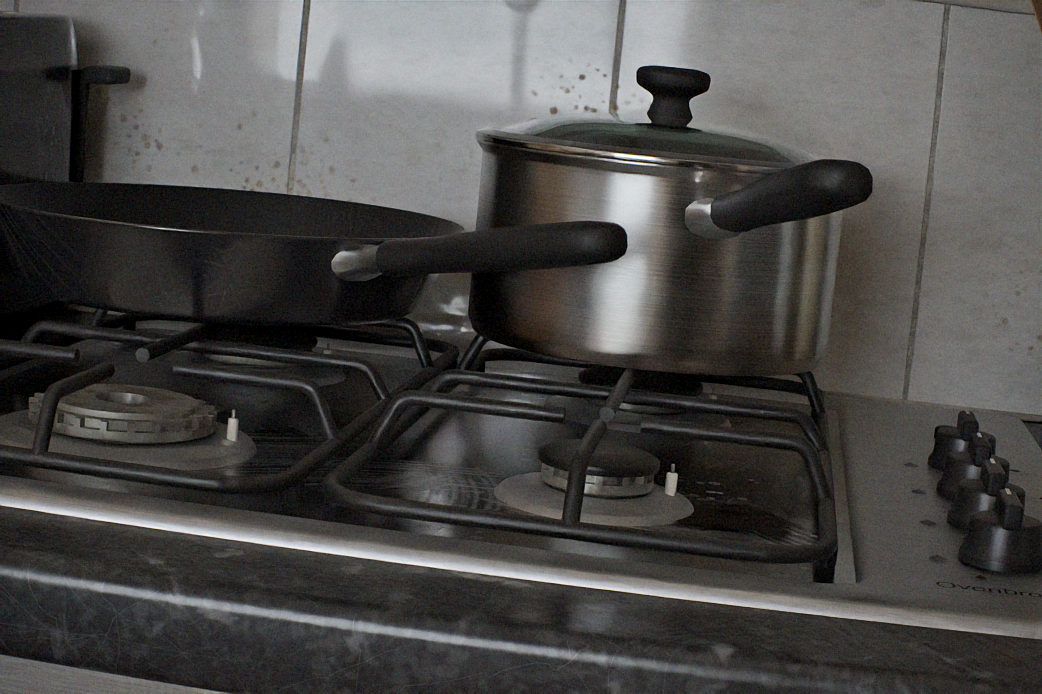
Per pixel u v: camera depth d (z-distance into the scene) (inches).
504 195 40.15
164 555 28.10
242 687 26.93
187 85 49.91
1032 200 47.53
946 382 48.39
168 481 30.51
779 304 39.41
